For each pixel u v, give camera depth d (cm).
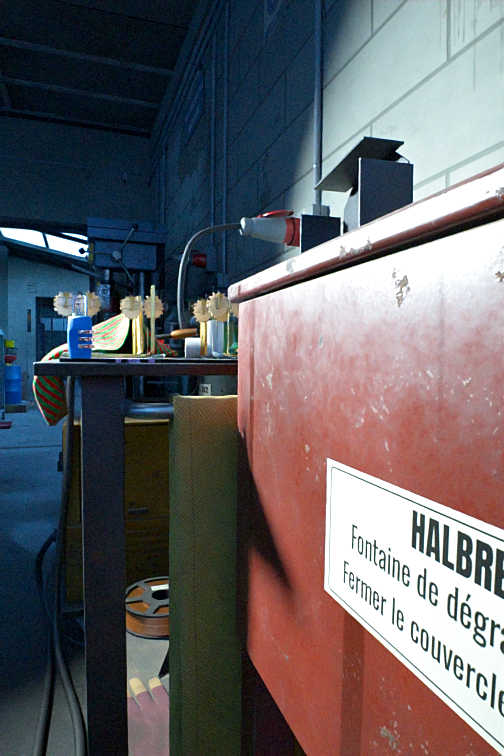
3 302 926.5
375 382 20.7
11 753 98.5
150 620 105.2
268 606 32.6
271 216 127.0
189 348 109.5
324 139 128.8
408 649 18.4
